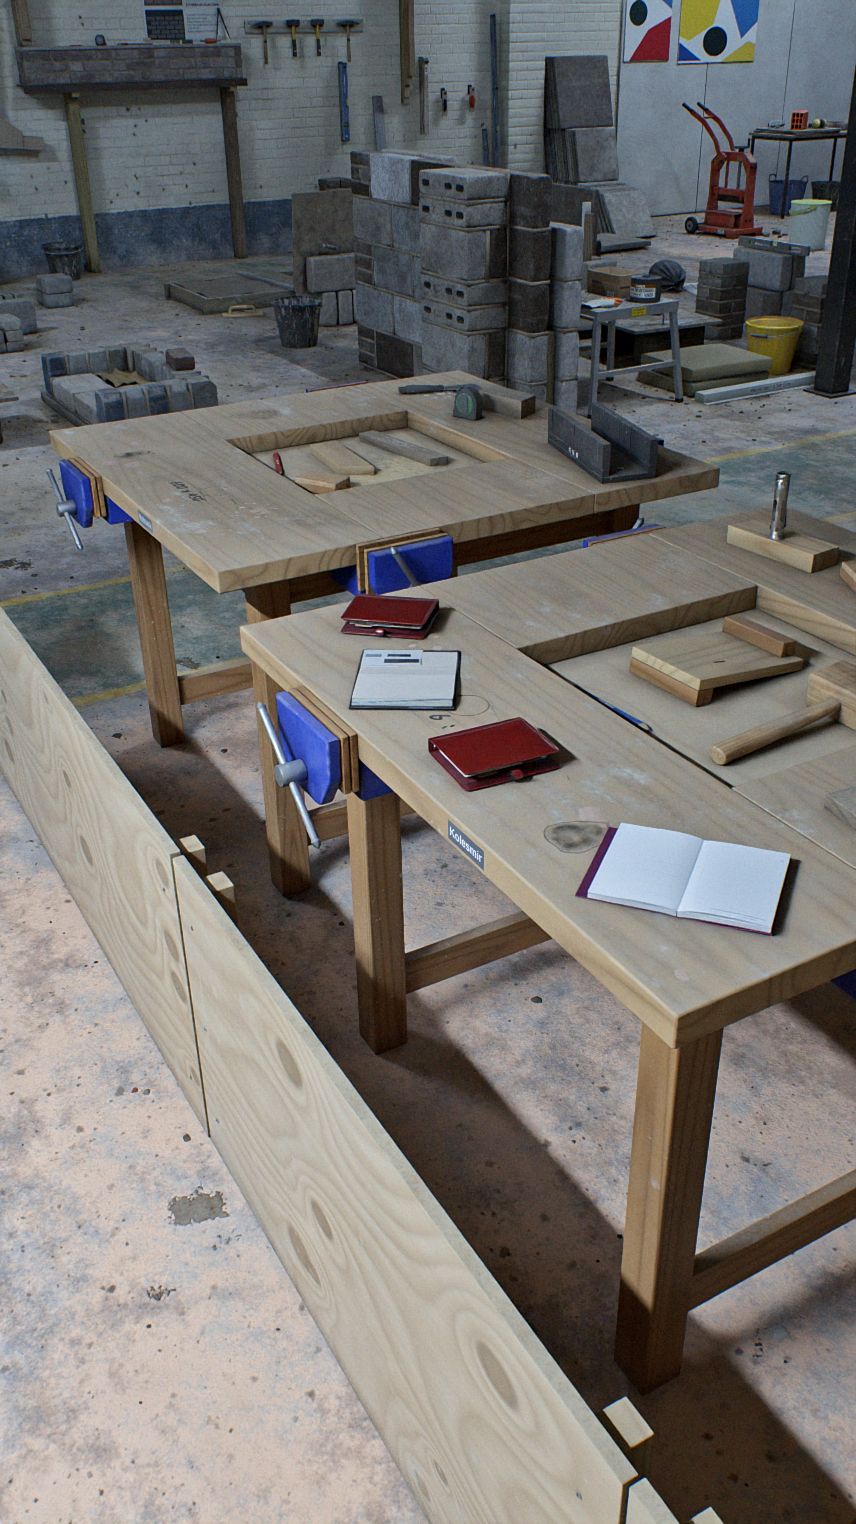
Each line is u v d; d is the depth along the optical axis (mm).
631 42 12126
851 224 6287
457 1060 2421
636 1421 1184
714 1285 1829
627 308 6249
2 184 10026
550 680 1919
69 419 6436
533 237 5725
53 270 10141
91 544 4908
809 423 6242
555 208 10379
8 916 2839
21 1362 1883
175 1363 1878
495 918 2806
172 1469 1739
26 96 9852
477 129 11773
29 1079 2394
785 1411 1799
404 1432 1658
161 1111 2318
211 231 10972
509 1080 2373
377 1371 1695
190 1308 1959
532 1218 2097
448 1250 1337
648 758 1710
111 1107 2329
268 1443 1769
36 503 5350
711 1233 2066
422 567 2466
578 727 1789
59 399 6585
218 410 3324
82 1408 1819
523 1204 2122
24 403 6813
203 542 2463
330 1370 1865
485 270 5883
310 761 1844
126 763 3428
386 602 2117
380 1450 1758
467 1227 2083
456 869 2972
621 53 12134
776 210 13057
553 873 1481
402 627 2070
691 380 6667
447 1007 2553
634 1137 1645
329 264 8281
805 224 10942
